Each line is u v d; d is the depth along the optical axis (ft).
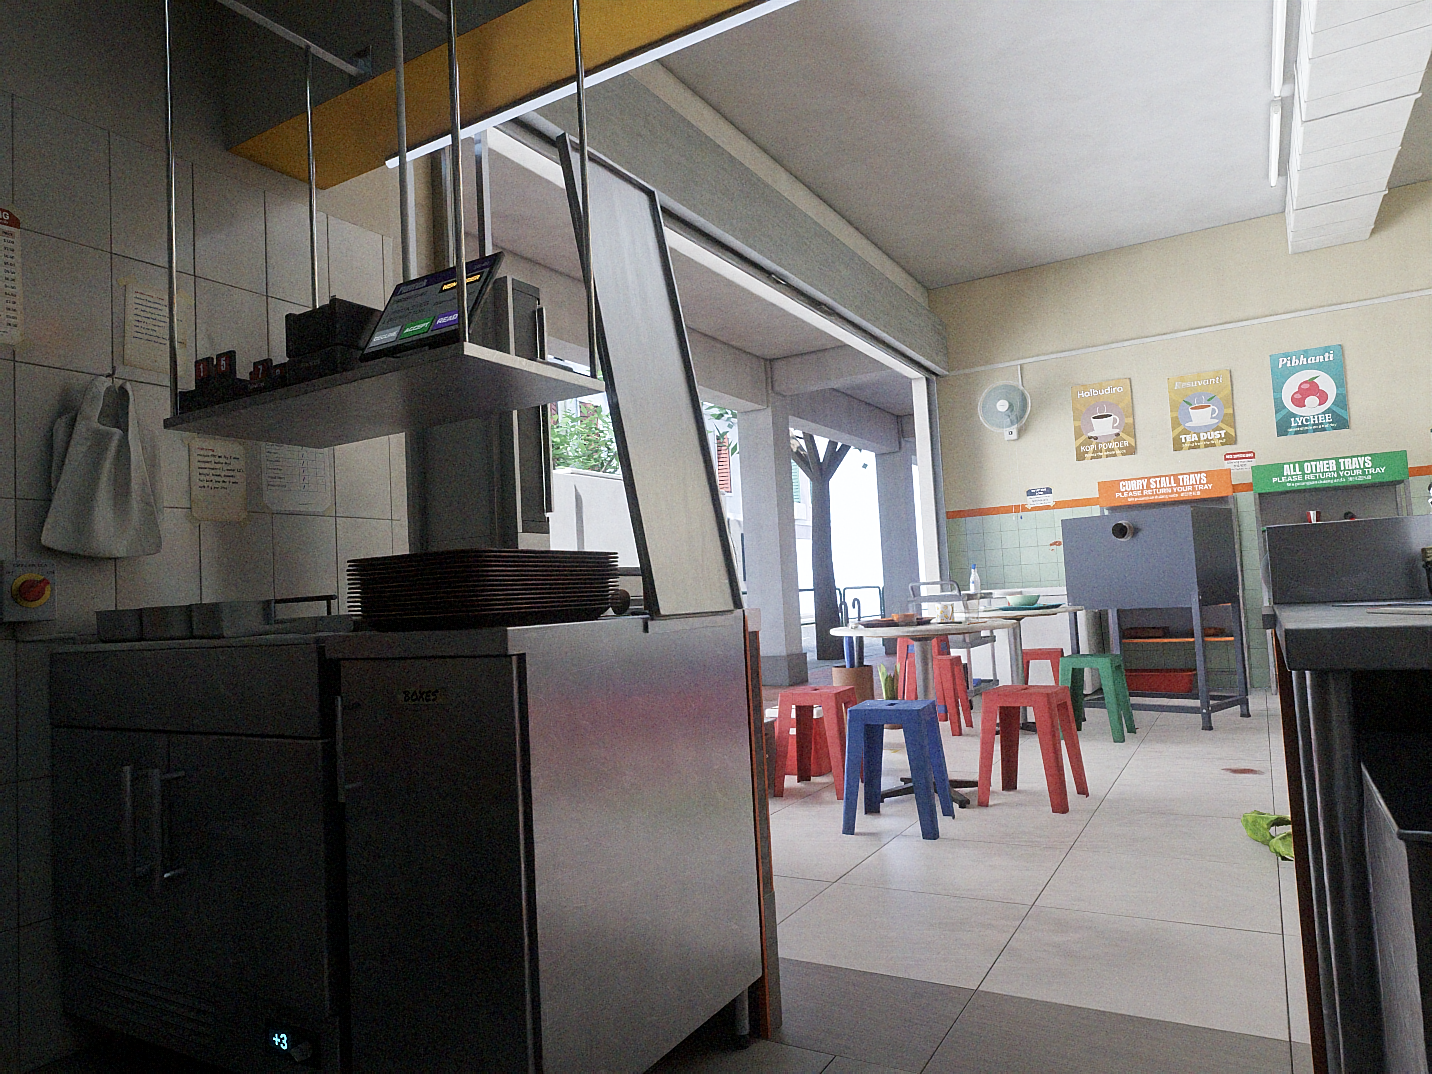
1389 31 13.487
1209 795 12.281
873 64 15.583
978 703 23.066
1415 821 2.711
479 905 4.495
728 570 6.198
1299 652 2.768
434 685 4.690
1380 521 4.432
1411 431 21.632
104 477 6.762
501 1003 4.408
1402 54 14.119
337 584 8.721
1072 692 18.023
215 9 8.114
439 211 10.535
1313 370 22.613
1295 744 4.639
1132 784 13.174
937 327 25.824
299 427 5.882
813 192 20.440
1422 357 21.562
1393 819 2.750
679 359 6.366
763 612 30.604
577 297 22.275
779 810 12.795
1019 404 26.194
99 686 6.201
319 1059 5.058
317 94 7.469
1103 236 24.026
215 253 7.921
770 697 26.946
